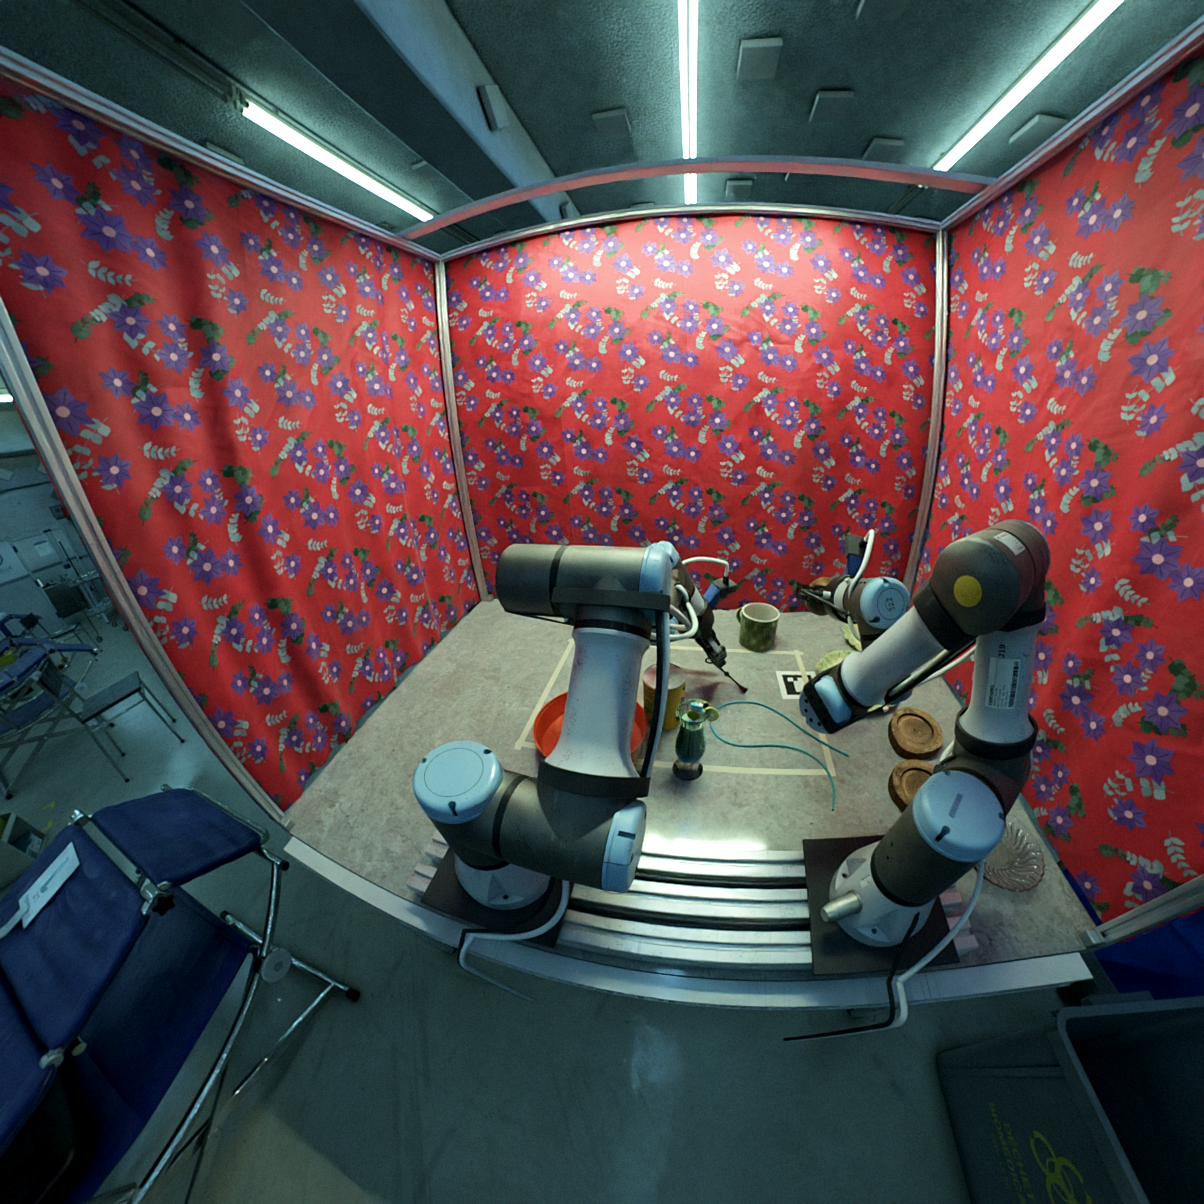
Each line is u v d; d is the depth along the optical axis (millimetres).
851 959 259
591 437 932
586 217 632
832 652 811
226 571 410
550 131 1881
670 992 292
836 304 640
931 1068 413
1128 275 190
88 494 213
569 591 352
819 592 531
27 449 2806
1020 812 371
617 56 1212
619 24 1003
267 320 390
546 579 363
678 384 822
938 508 742
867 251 559
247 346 374
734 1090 478
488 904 350
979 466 564
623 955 326
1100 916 210
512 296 782
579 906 393
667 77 1373
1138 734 226
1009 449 468
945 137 1413
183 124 891
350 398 614
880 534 865
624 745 320
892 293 590
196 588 364
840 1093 426
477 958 815
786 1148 358
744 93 1457
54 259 133
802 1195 285
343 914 867
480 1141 392
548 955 338
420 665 895
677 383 821
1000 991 206
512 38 1037
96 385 198
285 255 374
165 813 537
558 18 951
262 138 1204
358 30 601
